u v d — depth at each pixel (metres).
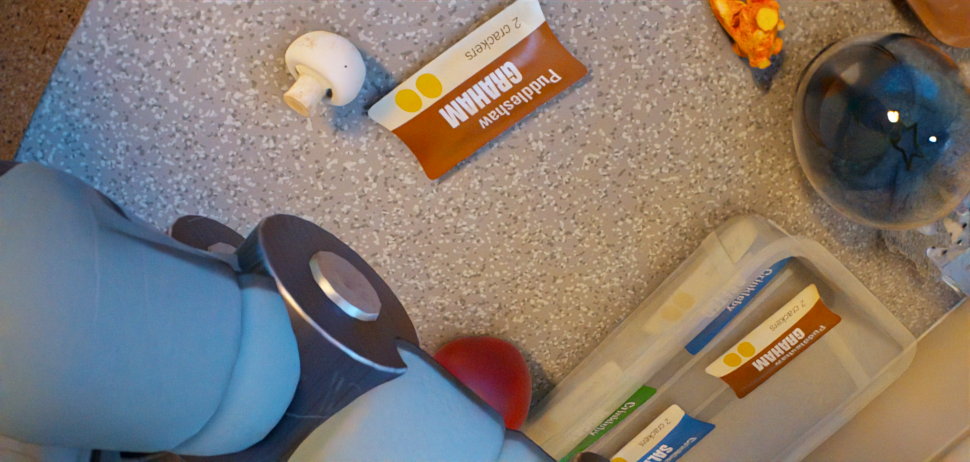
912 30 0.418
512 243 0.474
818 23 0.406
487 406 0.052
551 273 0.497
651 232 0.491
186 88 0.356
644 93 0.420
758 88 0.431
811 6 0.397
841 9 0.401
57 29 1.050
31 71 1.083
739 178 0.475
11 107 1.113
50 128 0.346
